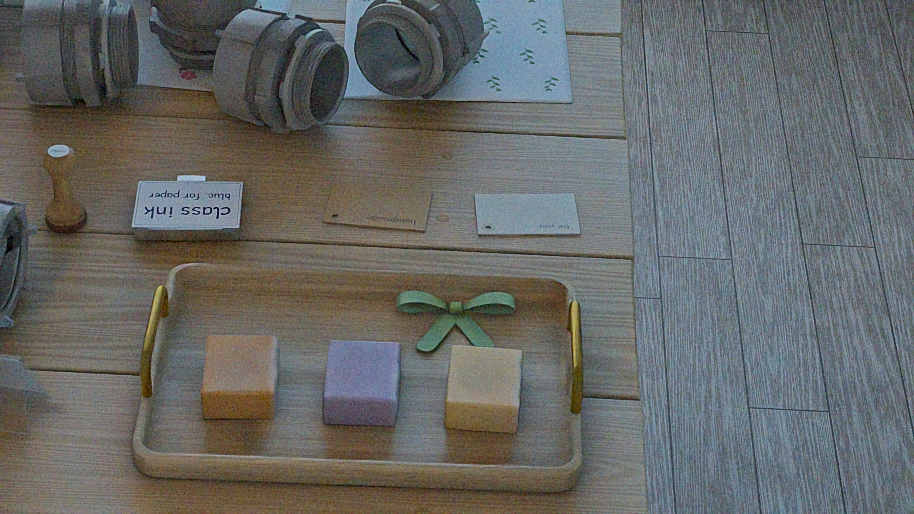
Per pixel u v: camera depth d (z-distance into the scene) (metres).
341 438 1.433
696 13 3.332
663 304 2.729
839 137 3.060
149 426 1.429
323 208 1.656
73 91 1.728
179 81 1.796
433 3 1.738
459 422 1.437
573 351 1.439
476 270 1.599
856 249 2.841
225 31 1.700
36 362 1.495
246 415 1.440
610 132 1.758
